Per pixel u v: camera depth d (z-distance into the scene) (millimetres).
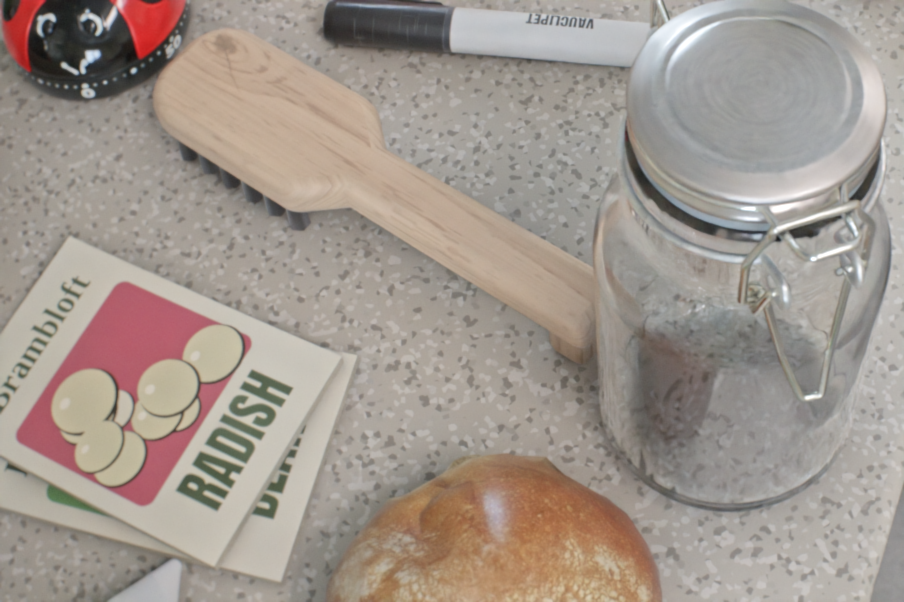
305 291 548
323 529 500
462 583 424
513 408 524
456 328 541
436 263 555
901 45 610
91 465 502
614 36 590
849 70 390
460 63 604
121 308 535
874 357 535
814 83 388
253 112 548
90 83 583
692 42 395
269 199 558
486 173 576
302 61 605
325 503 505
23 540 495
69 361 523
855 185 385
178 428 510
